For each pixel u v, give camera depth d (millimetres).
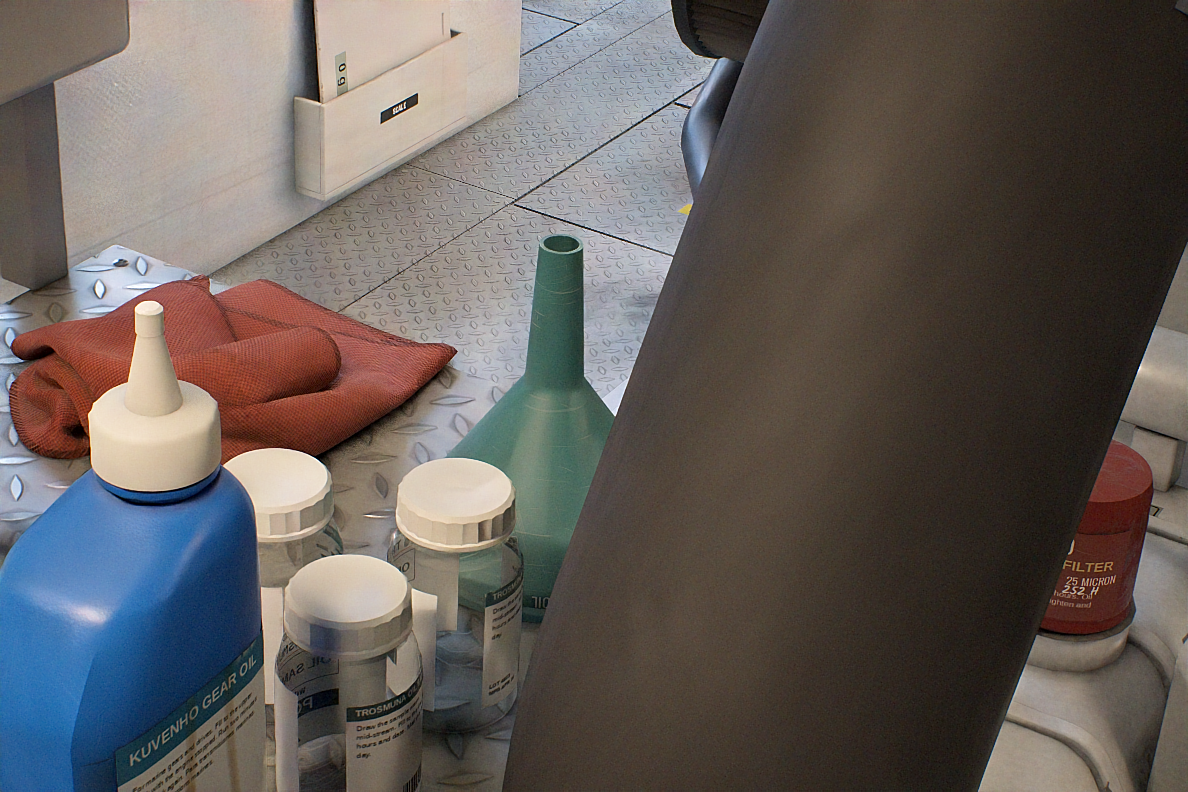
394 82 3131
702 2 1627
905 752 709
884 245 688
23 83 1066
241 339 1113
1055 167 684
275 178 3049
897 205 687
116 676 646
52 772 650
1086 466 727
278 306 1149
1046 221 687
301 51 3010
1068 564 1268
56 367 1036
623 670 716
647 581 715
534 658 766
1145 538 1428
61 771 649
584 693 726
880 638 697
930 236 685
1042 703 1277
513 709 890
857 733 701
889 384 689
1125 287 707
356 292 2964
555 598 760
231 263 3015
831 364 692
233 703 696
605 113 3507
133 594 649
